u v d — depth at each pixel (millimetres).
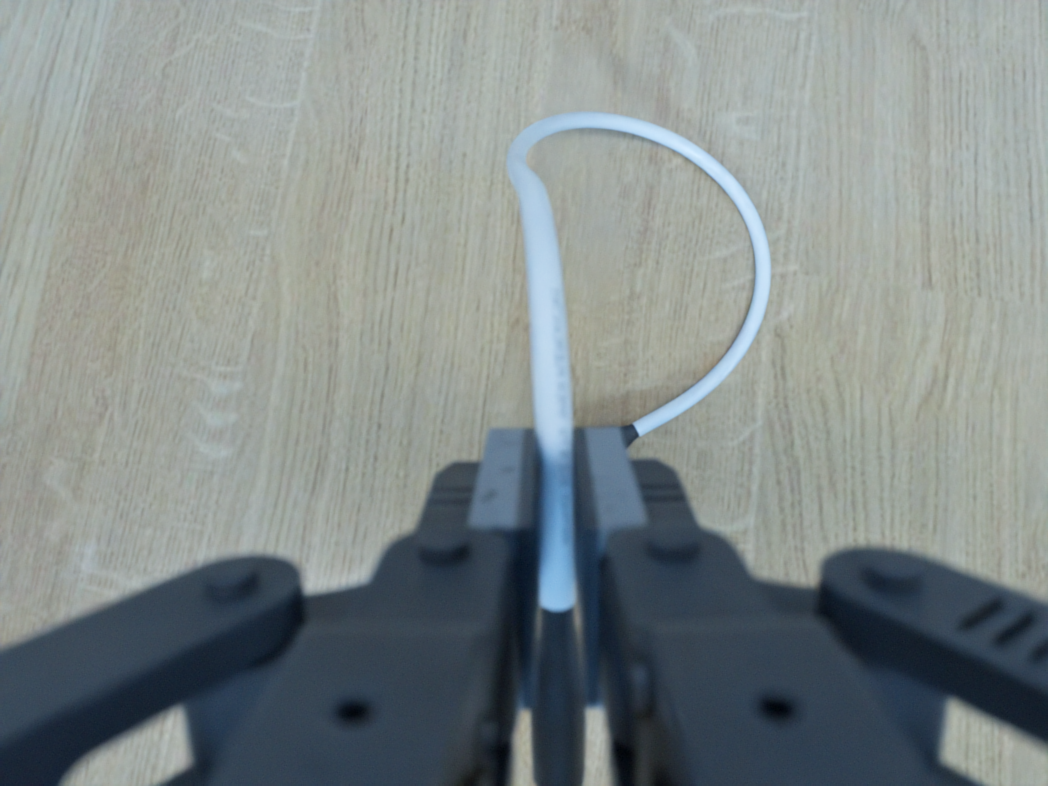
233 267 289
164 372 283
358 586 80
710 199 289
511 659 77
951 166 290
